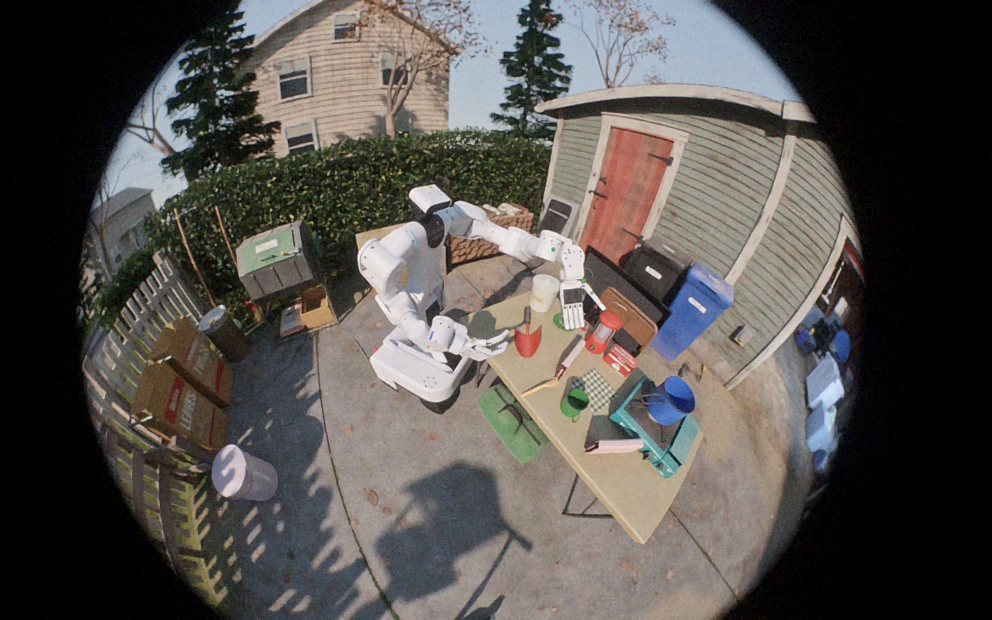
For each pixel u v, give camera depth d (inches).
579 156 90.44
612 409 28.27
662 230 70.53
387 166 76.36
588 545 29.45
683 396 21.91
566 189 106.67
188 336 33.83
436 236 30.70
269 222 62.45
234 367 54.05
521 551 30.20
